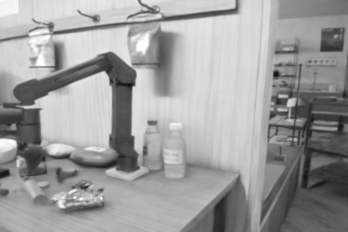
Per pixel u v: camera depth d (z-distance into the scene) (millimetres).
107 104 1116
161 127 1006
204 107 907
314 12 4530
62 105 1249
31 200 680
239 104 849
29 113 688
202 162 949
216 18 836
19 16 1290
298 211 1867
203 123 920
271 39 807
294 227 1659
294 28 4988
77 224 569
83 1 1079
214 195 715
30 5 1238
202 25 861
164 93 973
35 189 681
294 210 1883
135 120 1060
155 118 1012
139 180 817
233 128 872
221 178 836
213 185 781
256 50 796
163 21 924
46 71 1260
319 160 3051
